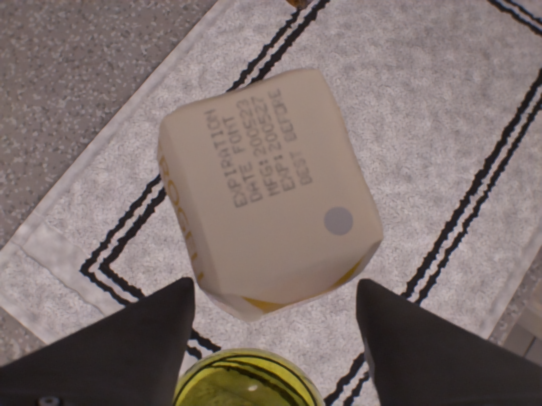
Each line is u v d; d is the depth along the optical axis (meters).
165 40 0.560
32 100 0.540
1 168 0.523
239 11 0.566
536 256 0.522
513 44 0.570
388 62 0.559
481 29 0.573
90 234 0.507
